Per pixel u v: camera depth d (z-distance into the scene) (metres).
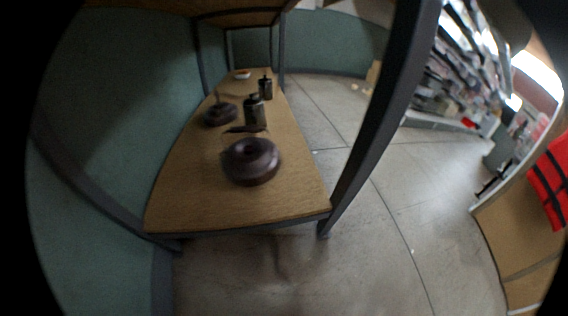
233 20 0.787
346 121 1.111
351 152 0.241
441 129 1.413
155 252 0.289
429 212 0.577
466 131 1.697
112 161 0.185
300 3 1.345
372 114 0.172
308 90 1.596
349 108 1.316
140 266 0.208
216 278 0.364
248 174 0.343
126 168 0.239
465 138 1.528
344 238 0.501
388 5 1.320
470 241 0.427
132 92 0.232
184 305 0.269
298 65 2.237
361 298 0.349
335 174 0.715
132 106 0.246
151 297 0.189
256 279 0.385
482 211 0.455
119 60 0.134
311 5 1.390
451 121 1.454
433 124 1.289
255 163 0.355
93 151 0.119
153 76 0.318
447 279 0.331
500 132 2.294
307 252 0.462
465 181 0.766
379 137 0.177
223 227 0.299
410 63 0.098
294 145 0.499
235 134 0.528
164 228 0.259
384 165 0.791
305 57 2.139
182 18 0.361
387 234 0.509
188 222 0.284
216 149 0.464
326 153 0.817
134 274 0.173
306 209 0.341
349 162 0.253
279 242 0.480
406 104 0.140
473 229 0.473
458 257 0.386
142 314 0.124
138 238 0.240
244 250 0.447
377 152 0.202
